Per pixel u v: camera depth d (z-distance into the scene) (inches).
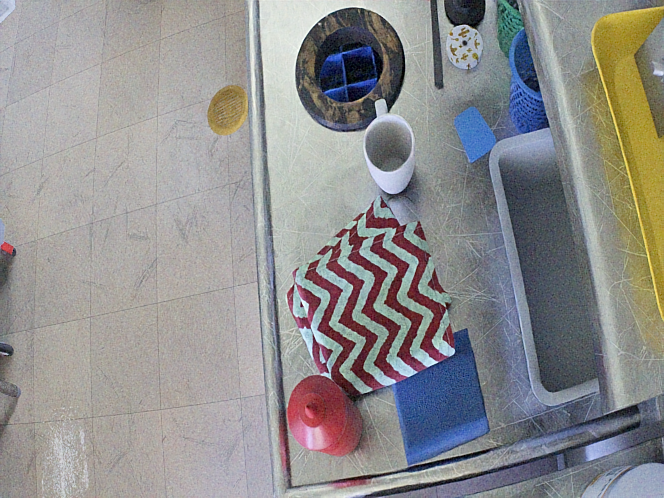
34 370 80.24
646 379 15.89
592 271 17.47
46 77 95.26
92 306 80.97
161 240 81.44
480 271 36.91
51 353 80.38
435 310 35.60
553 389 33.90
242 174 81.62
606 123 18.25
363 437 35.61
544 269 35.99
